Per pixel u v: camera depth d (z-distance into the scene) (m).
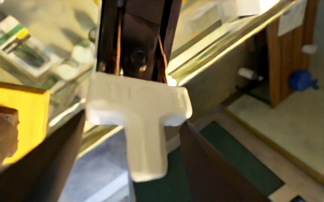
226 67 1.400
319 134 0.981
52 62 0.350
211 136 1.414
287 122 1.133
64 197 1.432
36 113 0.142
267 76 1.455
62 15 0.496
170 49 0.120
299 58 1.040
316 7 0.870
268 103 1.246
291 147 1.006
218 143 1.328
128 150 0.060
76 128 0.056
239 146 1.219
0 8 0.438
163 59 0.103
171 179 1.303
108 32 0.099
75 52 0.422
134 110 0.065
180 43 1.123
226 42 0.213
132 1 0.099
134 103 0.065
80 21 0.520
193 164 0.074
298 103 1.195
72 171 1.321
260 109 1.321
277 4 0.214
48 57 0.343
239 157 1.159
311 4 0.845
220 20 0.220
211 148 0.070
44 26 0.492
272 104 1.201
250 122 1.280
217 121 1.491
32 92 0.135
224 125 1.418
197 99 1.458
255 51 1.243
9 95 0.127
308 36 0.965
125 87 0.067
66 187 1.382
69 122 0.057
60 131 0.052
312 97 1.174
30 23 0.477
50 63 0.350
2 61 0.324
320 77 1.147
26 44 0.314
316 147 0.941
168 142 1.597
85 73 0.587
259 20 0.215
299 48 0.989
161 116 0.070
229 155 1.207
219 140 1.344
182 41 1.121
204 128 1.521
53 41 0.519
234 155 1.188
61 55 0.547
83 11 0.510
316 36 1.006
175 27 0.117
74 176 1.355
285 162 1.058
